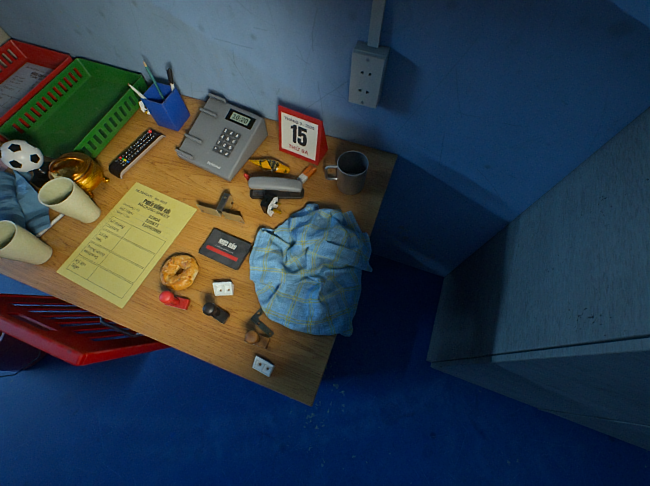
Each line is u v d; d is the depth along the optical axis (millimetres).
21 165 732
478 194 895
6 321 609
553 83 565
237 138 823
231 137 830
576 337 529
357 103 712
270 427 1224
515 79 583
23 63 1039
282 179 765
